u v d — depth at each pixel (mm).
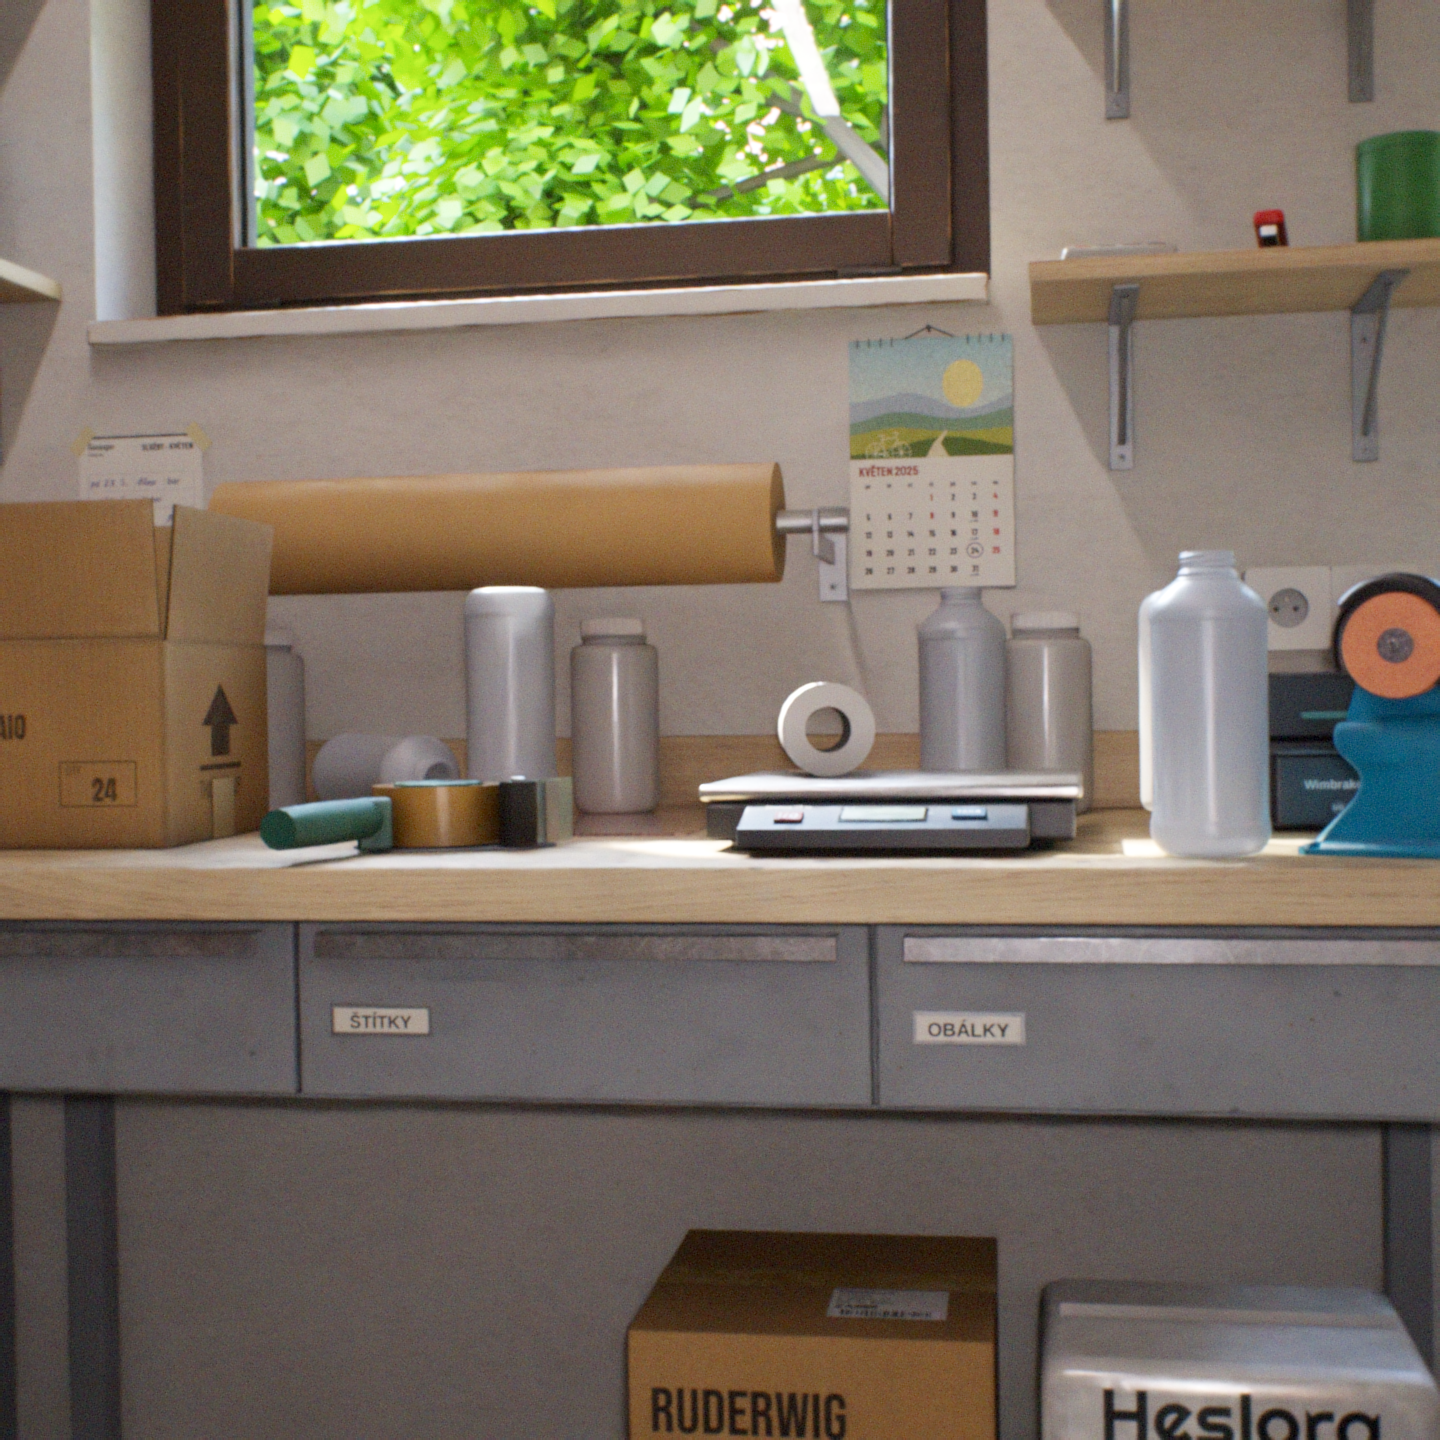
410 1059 1464
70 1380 2187
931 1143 2015
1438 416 1918
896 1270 1733
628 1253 2073
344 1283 2129
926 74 2118
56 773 1640
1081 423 1977
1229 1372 1473
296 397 2121
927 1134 2016
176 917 1450
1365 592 1374
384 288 2228
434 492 1917
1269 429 1946
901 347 2002
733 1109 2051
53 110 2165
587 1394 2083
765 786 1508
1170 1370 1480
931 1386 1546
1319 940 1327
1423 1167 1846
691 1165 2060
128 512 1618
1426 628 1353
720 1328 1583
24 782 1645
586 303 2033
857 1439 1555
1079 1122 1989
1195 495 1959
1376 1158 1939
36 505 1627
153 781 1629
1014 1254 2003
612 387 2061
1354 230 1928
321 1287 2133
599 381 2063
